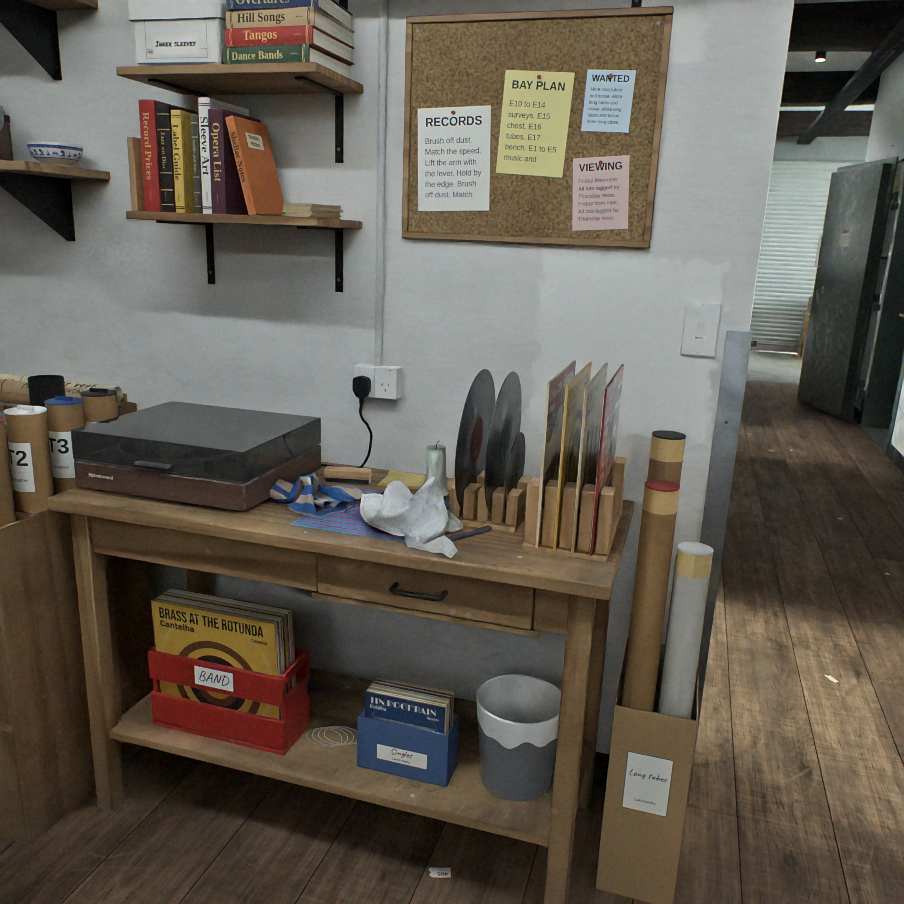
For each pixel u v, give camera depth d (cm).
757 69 158.2
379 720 172.7
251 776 205.8
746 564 357.9
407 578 152.7
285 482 174.0
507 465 171.3
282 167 191.9
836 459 546.8
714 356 173.7
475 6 170.5
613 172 169.5
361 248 191.1
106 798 190.7
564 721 149.7
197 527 159.7
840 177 688.0
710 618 187.5
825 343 703.2
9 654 167.5
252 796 198.6
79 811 191.2
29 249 218.8
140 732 186.2
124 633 202.8
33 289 221.7
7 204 217.3
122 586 200.0
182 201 181.3
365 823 191.1
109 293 214.8
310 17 158.9
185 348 212.1
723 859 184.5
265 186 182.0
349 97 183.1
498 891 172.8
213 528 158.7
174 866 175.9
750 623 301.5
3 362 231.0
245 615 175.4
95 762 188.8
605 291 177.0
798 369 957.6
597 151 169.5
